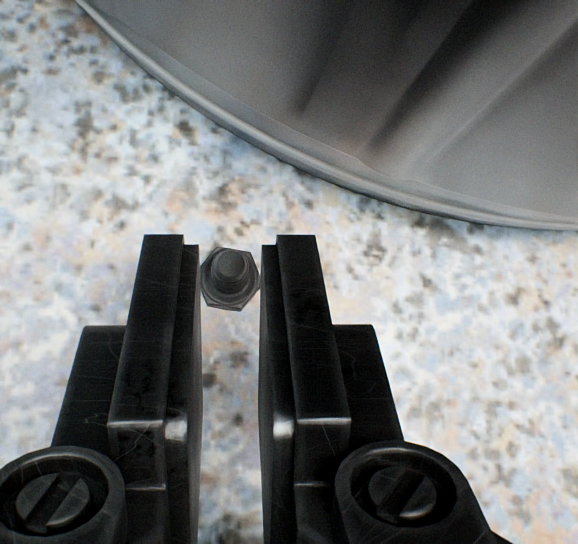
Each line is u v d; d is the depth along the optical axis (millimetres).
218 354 134
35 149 138
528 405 142
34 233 134
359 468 75
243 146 146
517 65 78
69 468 75
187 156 143
